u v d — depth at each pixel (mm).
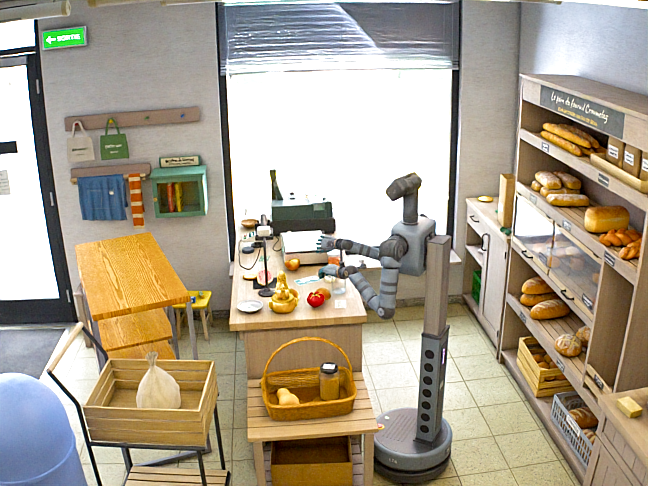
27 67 4118
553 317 3750
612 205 3311
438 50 4456
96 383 2702
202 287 4856
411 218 2851
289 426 2733
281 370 3098
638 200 2465
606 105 2640
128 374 2929
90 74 4186
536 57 4209
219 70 4359
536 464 3274
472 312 4984
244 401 3916
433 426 3124
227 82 4462
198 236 4709
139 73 4234
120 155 4330
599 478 2401
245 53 4306
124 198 4413
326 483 2872
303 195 4295
